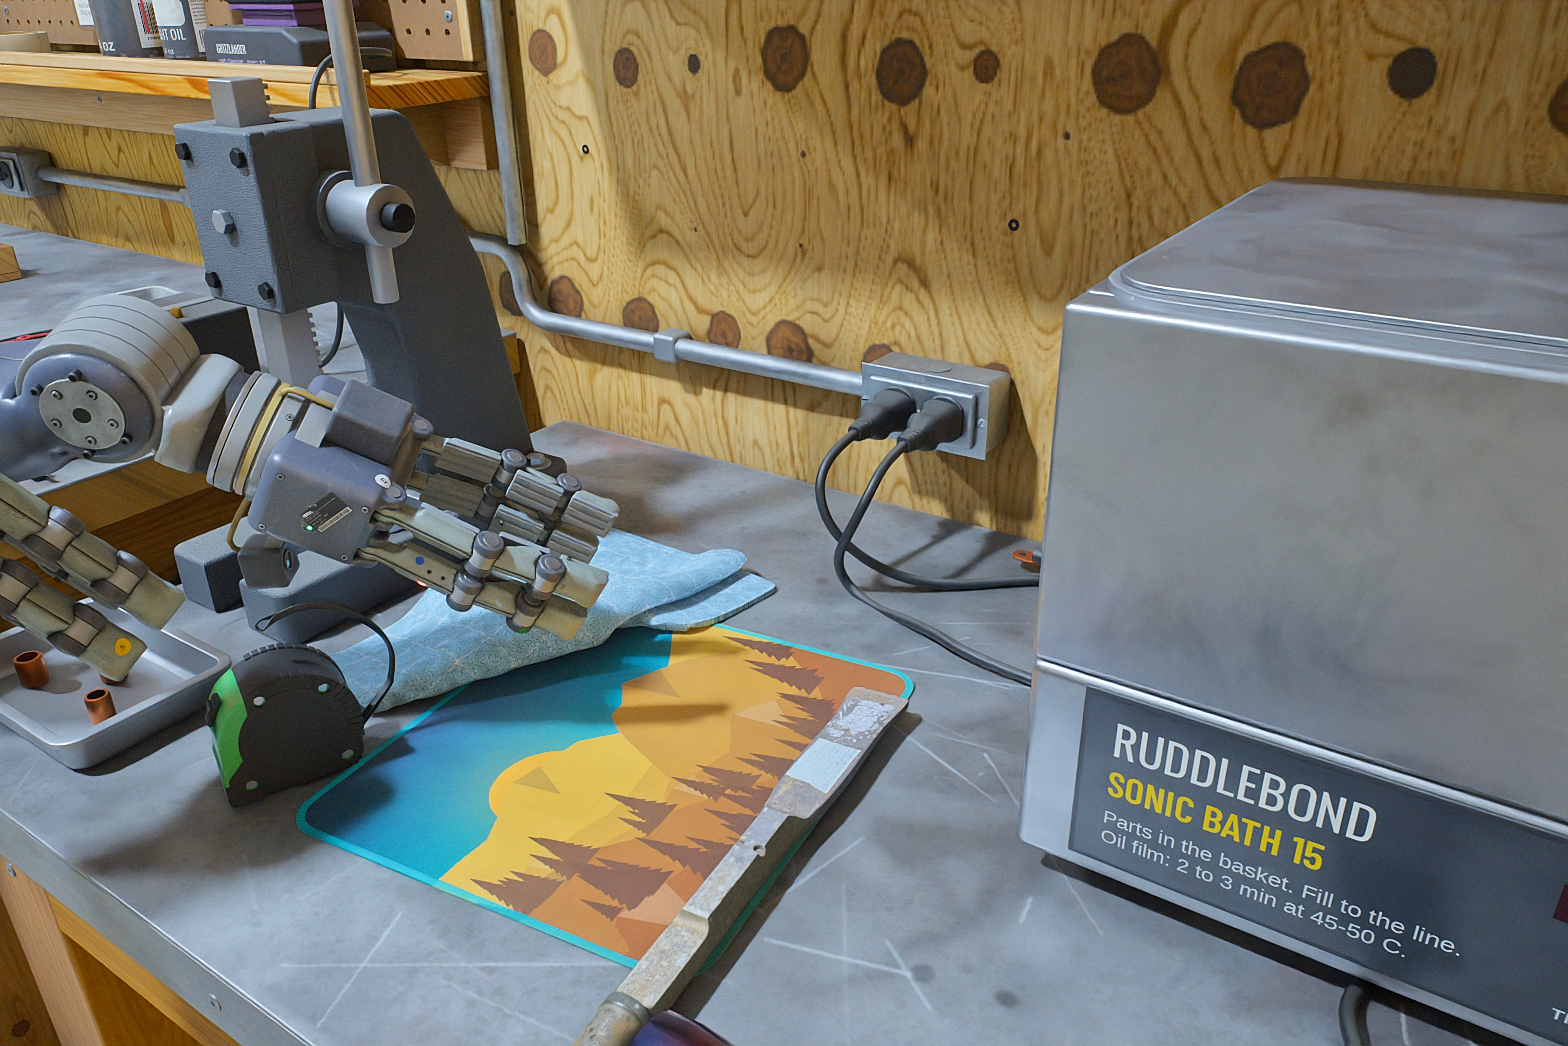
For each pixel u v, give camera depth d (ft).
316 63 3.250
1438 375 1.259
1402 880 1.490
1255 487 1.418
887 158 2.786
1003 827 1.966
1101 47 2.416
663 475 3.331
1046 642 1.675
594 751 2.169
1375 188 1.986
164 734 2.250
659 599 2.543
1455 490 1.292
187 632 2.594
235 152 2.270
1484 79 2.068
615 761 2.141
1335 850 1.528
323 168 2.438
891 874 1.871
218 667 2.303
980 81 2.588
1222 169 2.370
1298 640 1.459
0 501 1.613
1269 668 1.495
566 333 3.521
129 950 1.920
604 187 3.324
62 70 3.812
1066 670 1.680
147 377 1.834
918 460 3.056
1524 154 2.075
